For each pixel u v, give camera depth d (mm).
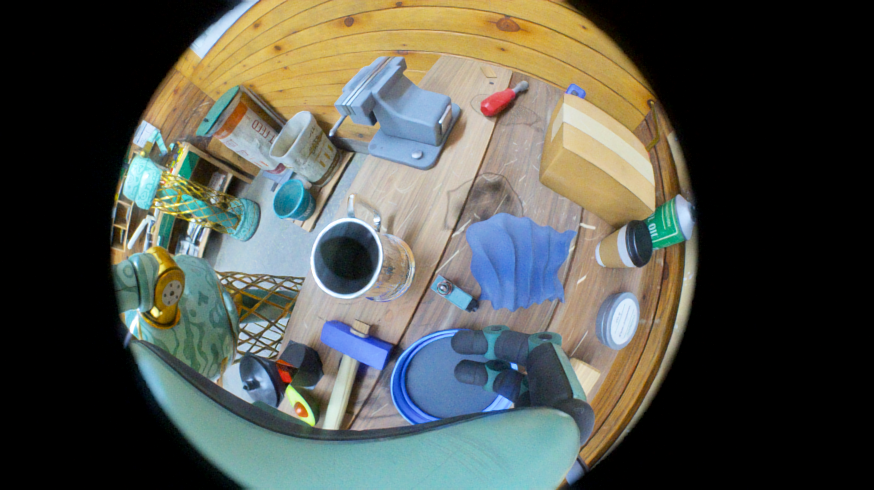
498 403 231
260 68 656
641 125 208
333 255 258
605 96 249
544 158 270
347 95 251
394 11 307
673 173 119
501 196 301
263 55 546
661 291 140
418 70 539
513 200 296
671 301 107
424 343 274
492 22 255
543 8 138
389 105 267
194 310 238
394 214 333
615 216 220
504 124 323
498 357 72
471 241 288
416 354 282
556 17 141
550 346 51
